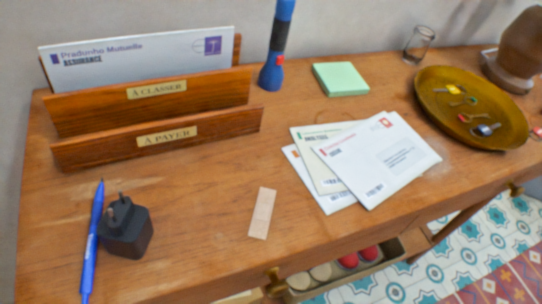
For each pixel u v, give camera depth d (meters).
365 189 0.414
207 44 0.407
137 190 0.367
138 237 0.290
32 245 0.305
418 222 0.540
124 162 0.389
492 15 0.727
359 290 1.131
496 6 0.708
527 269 1.279
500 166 0.494
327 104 0.523
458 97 0.596
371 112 0.528
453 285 1.194
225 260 0.331
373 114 0.525
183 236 0.340
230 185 0.392
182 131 0.393
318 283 0.931
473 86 0.631
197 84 0.412
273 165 0.423
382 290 1.143
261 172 0.413
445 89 0.600
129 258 0.311
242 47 0.542
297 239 0.360
